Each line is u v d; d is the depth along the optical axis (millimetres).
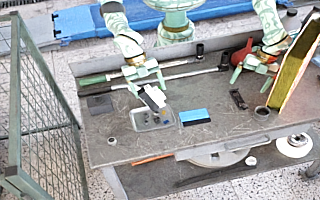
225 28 2867
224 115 1180
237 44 1412
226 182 1889
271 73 1124
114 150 1106
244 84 1278
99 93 1289
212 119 1171
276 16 1107
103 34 2813
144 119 1182
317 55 1366
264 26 1107
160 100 1106
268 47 1080
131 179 1598
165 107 1213
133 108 1227
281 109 1147
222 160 1616
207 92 1260
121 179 1601
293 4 3050
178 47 1344
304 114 1163
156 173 1613
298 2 3067
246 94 1242
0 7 3313
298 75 1038
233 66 1344
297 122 1142
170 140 1120
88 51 2760
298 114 1164
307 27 1033
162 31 1548
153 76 1336
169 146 1104
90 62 1300
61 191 1909
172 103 1233
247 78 1299
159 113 1185
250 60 1105
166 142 1116
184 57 1404
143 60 1028
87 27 2784
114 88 1281
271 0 1149
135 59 1013
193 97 1247
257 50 1169
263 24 1116
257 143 1187
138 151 1098
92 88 1310
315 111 1169
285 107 1189
